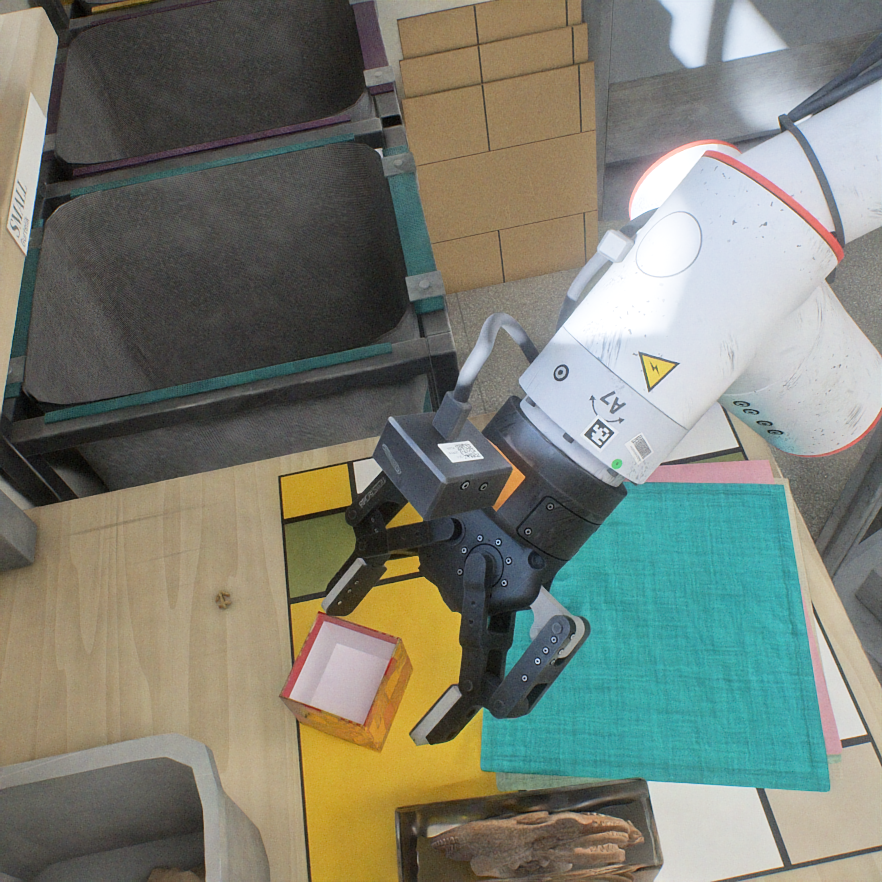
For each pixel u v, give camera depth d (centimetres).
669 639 65.1
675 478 72.8
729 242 37.3
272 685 66.7
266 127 135.6
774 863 56.6
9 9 111.4
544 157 190.2
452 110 180.2
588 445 39.5
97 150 118.5
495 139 185.8
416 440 35.9
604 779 60.3
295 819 61.1
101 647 69.9
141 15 119.3
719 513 70.4
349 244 110.9
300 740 64.1
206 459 91.7
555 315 203.0
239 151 100.8
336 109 134.6
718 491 71.6
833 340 42.8
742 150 227.4
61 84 111.8
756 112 221.8
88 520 76.9
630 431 39.4
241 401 81.2
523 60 176.5
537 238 203.4
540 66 177.8
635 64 204.5
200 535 74.8
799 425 46.4
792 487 171.9
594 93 182.4
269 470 77.9
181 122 132.0
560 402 39.9
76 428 80.3
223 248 107.9
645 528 70.4
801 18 202.6
